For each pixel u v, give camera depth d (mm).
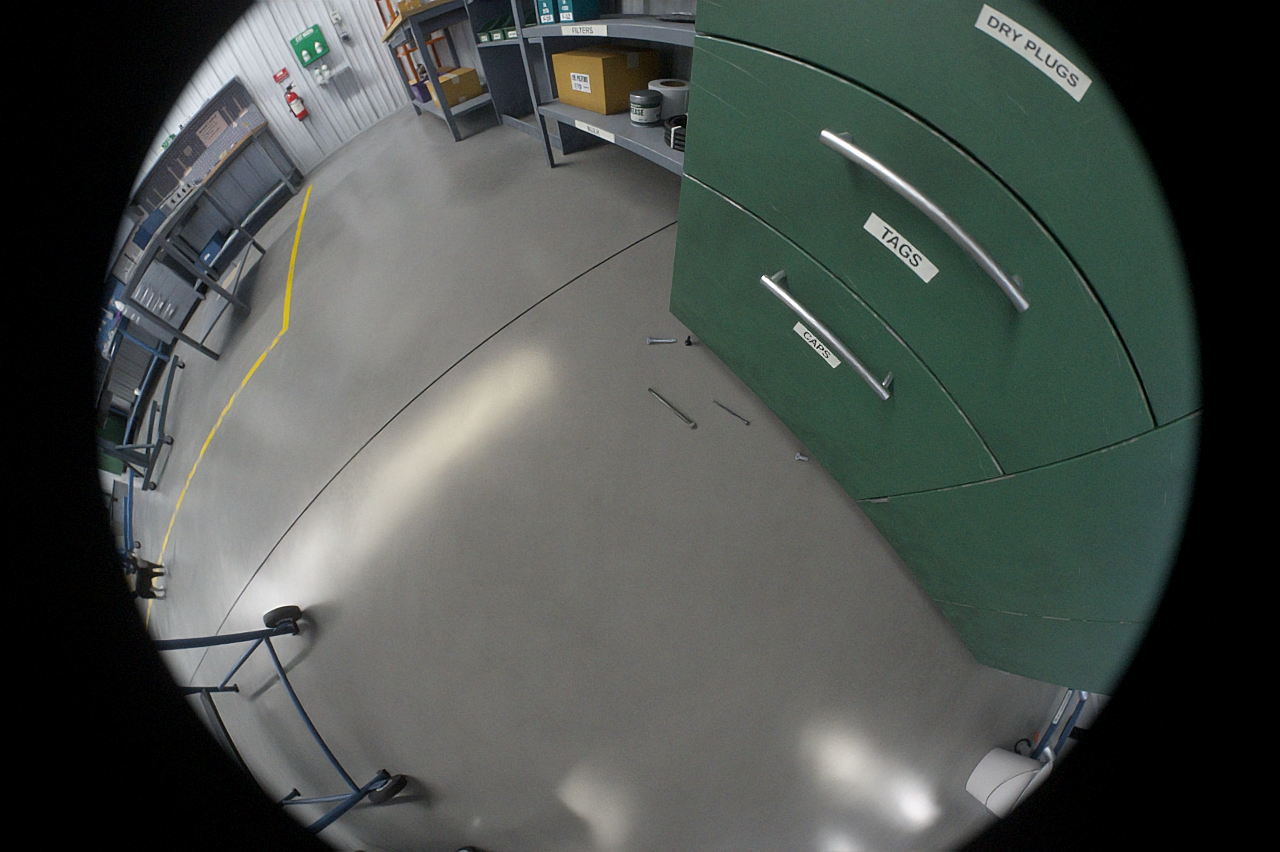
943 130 118
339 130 1694
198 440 611
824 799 299
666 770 390
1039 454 167
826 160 222
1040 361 142
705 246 463
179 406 677
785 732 419
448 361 765
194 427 635
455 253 927
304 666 375
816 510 628
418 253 942
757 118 240
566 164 1126
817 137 210
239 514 528
